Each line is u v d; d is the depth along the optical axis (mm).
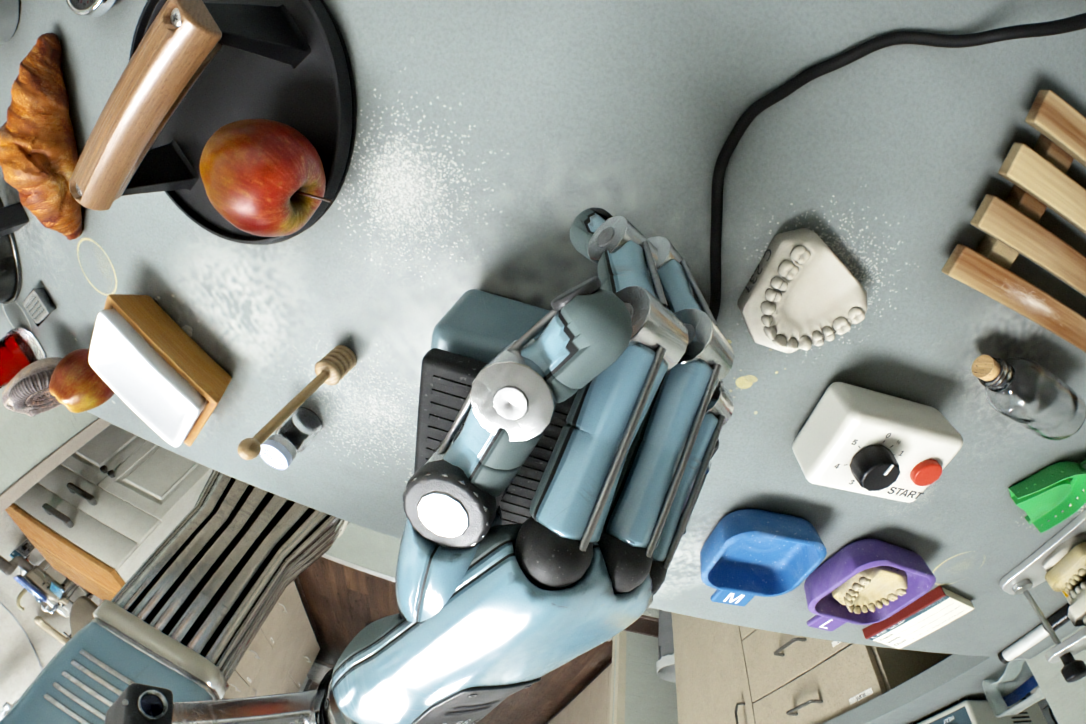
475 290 237
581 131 198
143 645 448
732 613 408
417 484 94
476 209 227
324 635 3064
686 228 216
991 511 287
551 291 247
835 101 170
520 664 105
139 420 395
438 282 255
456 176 219
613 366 96
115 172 162
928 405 246
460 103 198
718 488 313
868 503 300
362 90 199
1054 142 142
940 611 355
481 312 216
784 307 214
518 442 90
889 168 180
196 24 121
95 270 291
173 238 263
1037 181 149
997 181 169
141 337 272
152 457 1582
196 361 301
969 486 277
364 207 235
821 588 330
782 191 197
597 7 167
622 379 94
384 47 186
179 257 271
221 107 202
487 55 184
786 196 198
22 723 298
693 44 169
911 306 215
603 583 97
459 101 197
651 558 105
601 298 79
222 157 164
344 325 282
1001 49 137
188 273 278
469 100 197
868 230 199
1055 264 166
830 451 230
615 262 112
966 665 533
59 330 342
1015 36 119
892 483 214
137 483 1464
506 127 202
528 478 206
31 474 1077
